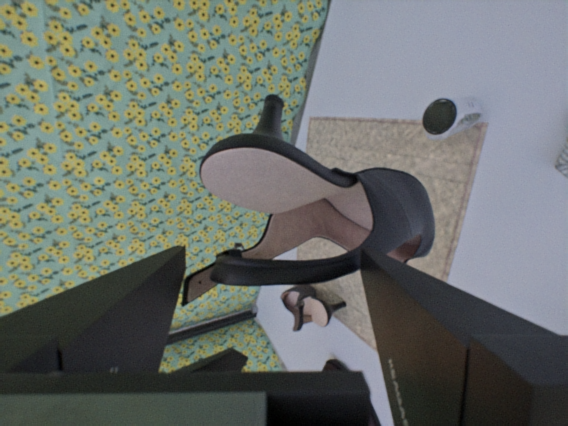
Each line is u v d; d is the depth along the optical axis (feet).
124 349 0.251
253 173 0.434
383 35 1.524
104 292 0.258
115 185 1.730
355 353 1.864
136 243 2.014
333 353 2.045
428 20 1.323
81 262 1.866
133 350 0.267
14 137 1.403
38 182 1.521
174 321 2.538
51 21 1.263
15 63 1.264
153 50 1.503
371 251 0.410
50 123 1.454
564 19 0.954
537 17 1.010
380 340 0.342
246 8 1.621
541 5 0.999
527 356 0.165
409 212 0.630
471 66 1.191
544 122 1.014
